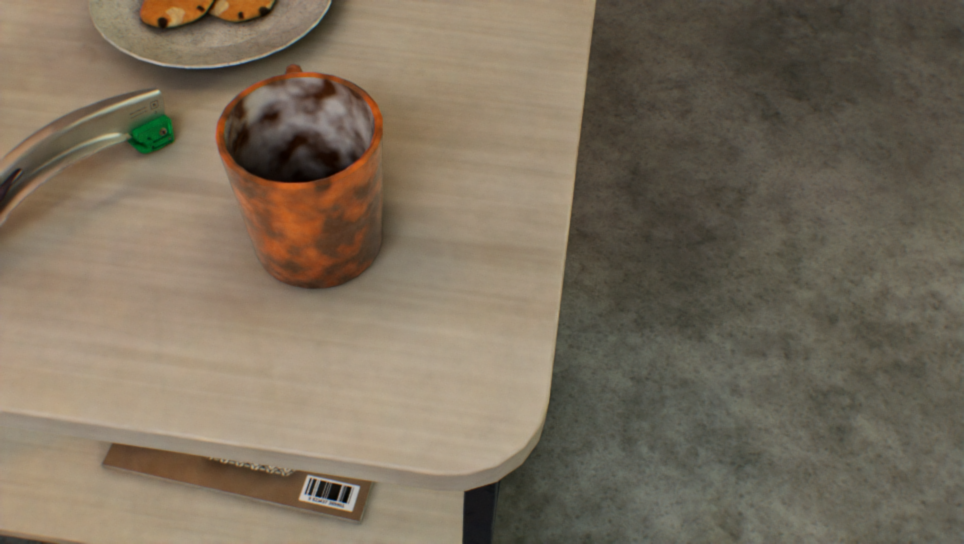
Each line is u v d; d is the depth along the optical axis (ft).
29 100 1.933
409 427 1.515
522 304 1.669
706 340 3.298
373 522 2.351
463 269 1.712
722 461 3.020
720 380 3.202
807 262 3.527
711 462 3.016
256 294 1.661
